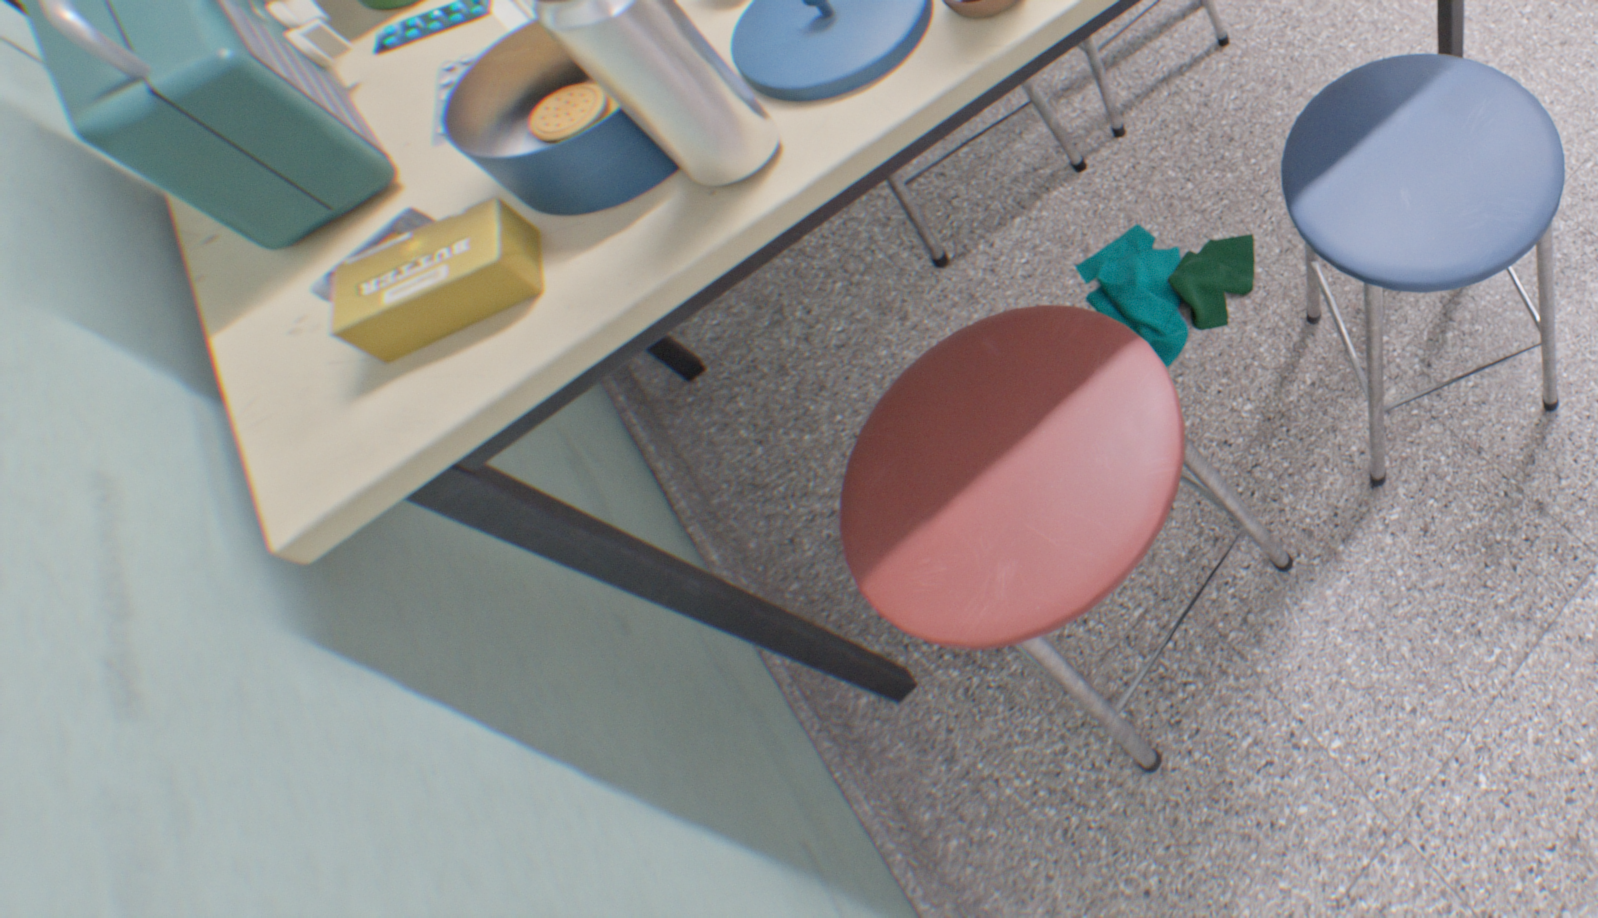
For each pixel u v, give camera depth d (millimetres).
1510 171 1017
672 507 1208
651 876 653
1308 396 1375
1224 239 1535
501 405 579
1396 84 1093
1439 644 1178
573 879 588
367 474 546
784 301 1489
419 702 585
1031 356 904
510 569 783
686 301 677
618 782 700
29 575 428
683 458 1334
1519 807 1074
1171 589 1224
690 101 605
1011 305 1475
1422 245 965
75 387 527
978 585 782
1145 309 1444
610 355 653
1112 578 788
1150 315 1438
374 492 547
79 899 354
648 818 699
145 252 665
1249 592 1219
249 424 567
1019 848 1060
